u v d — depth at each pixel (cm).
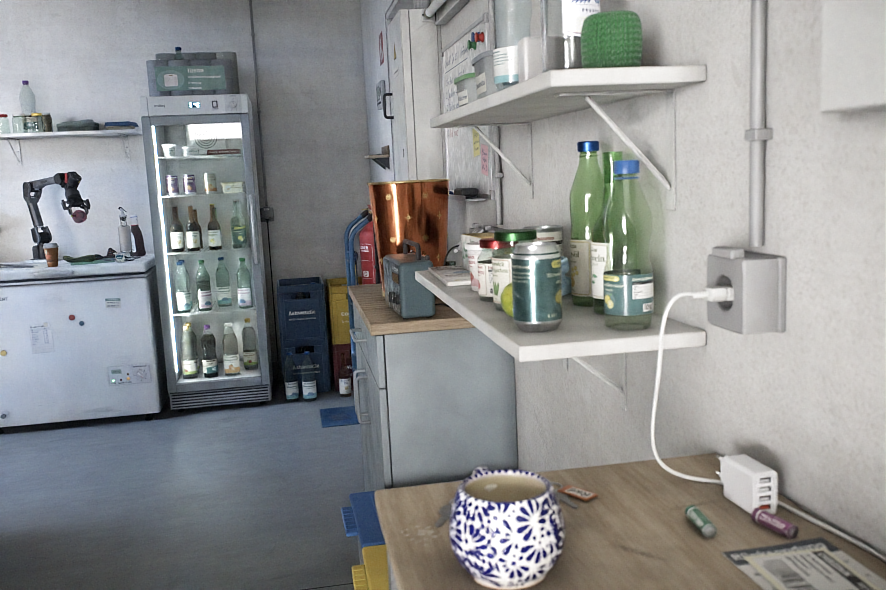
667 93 112.9
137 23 490.1
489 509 72.5
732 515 87.4
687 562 77.7
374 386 211.4
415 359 200.1
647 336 106.0
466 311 133.3
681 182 111.6
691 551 79.9
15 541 308.7
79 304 440.0
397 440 202.1
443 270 178.7
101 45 488.4
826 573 73.9
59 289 437.2
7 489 362.8
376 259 426.9
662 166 116.9
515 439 207.3
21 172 490.2
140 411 452.9
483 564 72.7
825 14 68.3
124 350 447.1
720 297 91.3
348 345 493.7
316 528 306.6
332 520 313.0
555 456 177.3
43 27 481.8
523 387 198.8
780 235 90.0
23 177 490.8
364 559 158.1
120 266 440.6
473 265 150.5
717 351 105.4
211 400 467.2
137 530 312.9
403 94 267.8
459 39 235.6
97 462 392.2
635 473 100.4
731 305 94.2
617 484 97.2
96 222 501.1
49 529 317.9
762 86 89.4
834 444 83.5
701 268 107.9
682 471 100.3
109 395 448.9
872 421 77.7
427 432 203.1
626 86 104.1
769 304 89.3
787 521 82.2
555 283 110.8
